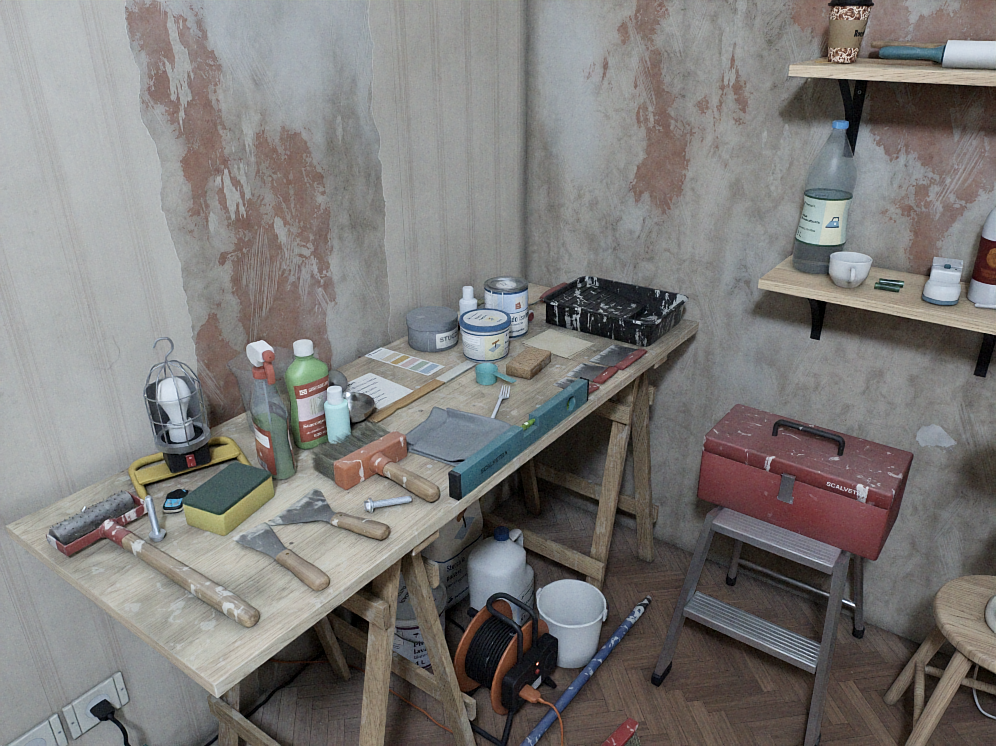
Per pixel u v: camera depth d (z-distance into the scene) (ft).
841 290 5.592
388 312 6.580
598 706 6.392
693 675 6.670
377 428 4.944
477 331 5.970
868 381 6.401
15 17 3.851
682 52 6.342
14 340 4.233
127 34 4.299
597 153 7.122
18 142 4.003
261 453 4.671
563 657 6.684
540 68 7.157
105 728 5.354
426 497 4.407
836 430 6.714
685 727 6.201
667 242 7.025
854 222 6.028
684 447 7.707
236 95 4.927
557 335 6.573
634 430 7.037
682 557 8.053
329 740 6.126
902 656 6.836
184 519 4.338
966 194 5.520
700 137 6.504
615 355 6.198
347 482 4.549
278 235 5.464
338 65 5.506
